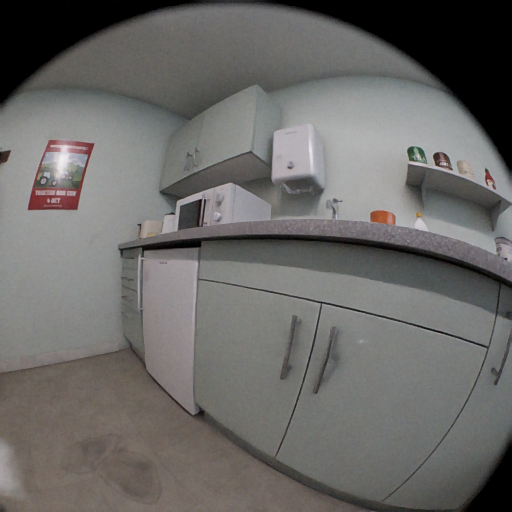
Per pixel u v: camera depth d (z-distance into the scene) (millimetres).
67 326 1104
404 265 273
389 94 305
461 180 222
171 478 520
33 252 792
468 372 162
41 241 821
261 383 549
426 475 173
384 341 316
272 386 523
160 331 958
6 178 390
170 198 1518
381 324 320
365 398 344
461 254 156
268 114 774
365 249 326
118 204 1195
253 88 641
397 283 289
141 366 1307
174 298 825
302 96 710
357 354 359
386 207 639
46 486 230
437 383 222
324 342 412
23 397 585
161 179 1368
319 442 424
